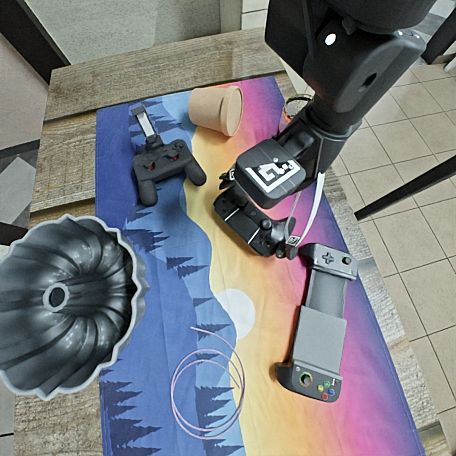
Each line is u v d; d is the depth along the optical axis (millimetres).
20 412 308
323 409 294
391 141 1317
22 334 304
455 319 956
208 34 1035
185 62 564
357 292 347
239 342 330
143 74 556
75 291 284
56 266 364
